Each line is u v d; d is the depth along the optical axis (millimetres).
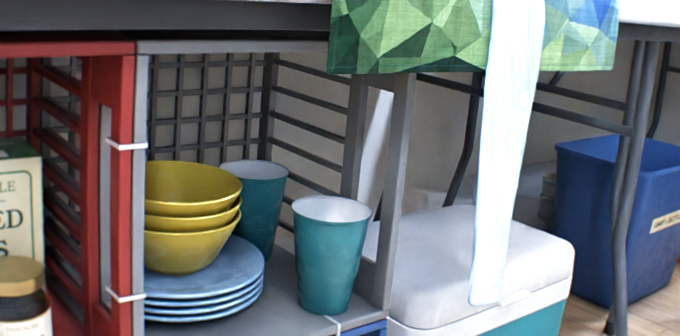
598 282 1759
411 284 975
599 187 1723
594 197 1737
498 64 794
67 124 712
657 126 2602
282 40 704
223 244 839
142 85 614
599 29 943
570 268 1175
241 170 1014
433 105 1957
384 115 1845
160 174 891
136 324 657
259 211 951
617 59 2549
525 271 1086
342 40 662
